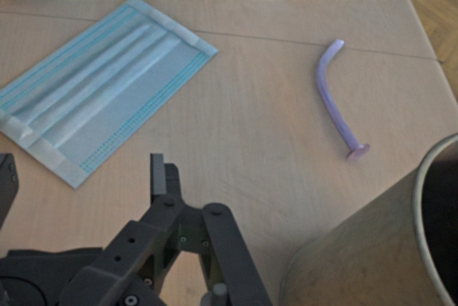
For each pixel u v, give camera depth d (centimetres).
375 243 16.0
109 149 28.3
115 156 28.2
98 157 27.8
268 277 26.2
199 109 31.8
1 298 10.3
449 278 23.5
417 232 13.2
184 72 33.3
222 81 33.8
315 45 38.7
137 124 29.8
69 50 31.9
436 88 39.6
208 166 29.4
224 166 29.7
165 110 31.1
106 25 34.1
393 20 43.8
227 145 30.7
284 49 37.5
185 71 33.4
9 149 26.7
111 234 25.4
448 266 23.5
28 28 32.2
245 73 34.8
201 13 37.5
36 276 12.1
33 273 12.2
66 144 27.7
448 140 15.6
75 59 31.6
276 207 28.9
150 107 30.8
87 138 28.3
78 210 25.7
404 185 15.9
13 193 18.4
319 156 32.1
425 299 13.2
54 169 26.5
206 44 35.3
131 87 31.4
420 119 36.8
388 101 37.0
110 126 29.2
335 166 31.9
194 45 35.0
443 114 37.9
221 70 34.4
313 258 22.3
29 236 24.2
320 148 32.5
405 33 43.1
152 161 18.6
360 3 44.0
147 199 27.1
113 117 29.6
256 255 26.8
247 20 38.4
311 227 28.7
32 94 29.1
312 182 30.7
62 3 34.4
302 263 23.9
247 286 12.4
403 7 45.6
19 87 29.2
